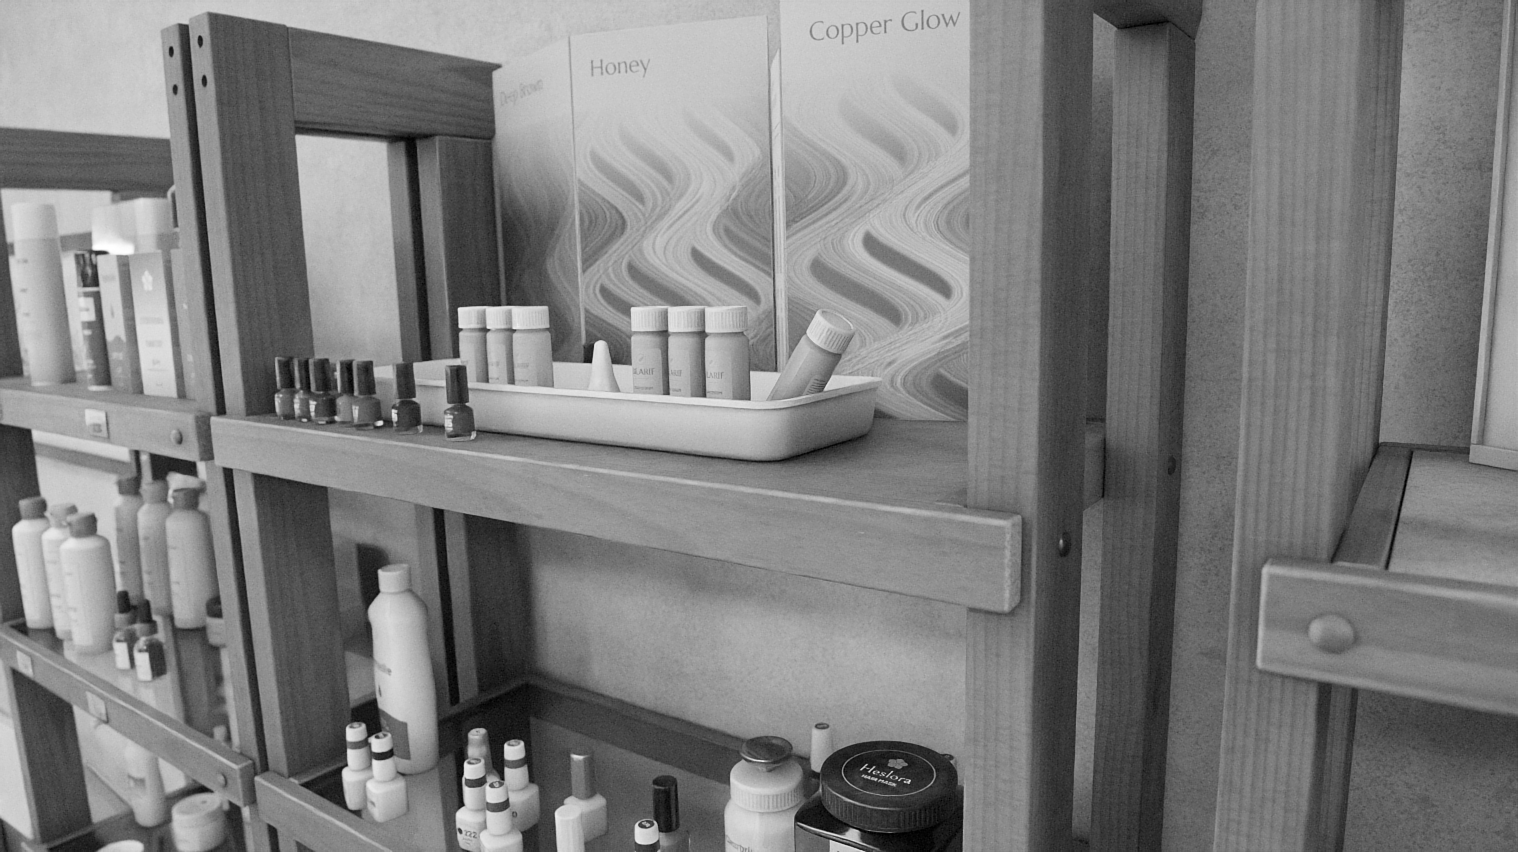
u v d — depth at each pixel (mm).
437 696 1186
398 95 999
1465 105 625
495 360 780
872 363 783
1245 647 408
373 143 1290
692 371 671
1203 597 767
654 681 1131
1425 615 352
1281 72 371
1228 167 713
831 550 520
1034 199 450
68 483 2081
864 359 784
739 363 653
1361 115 376
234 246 875
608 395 677
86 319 1169
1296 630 379
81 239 1811
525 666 1195
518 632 1183
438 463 704
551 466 636
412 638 935
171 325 1058
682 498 575
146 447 983
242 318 885
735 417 622
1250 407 394
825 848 593
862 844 579
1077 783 850
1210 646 769
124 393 1134
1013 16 443
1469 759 675
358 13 1271
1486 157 623
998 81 452
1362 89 373
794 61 765
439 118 1041
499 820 782
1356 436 582
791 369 643
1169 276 654
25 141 1387
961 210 742
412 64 1009
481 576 1131
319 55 926
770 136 861
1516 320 539
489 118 1094
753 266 882
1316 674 377
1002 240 462
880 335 777
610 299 926
